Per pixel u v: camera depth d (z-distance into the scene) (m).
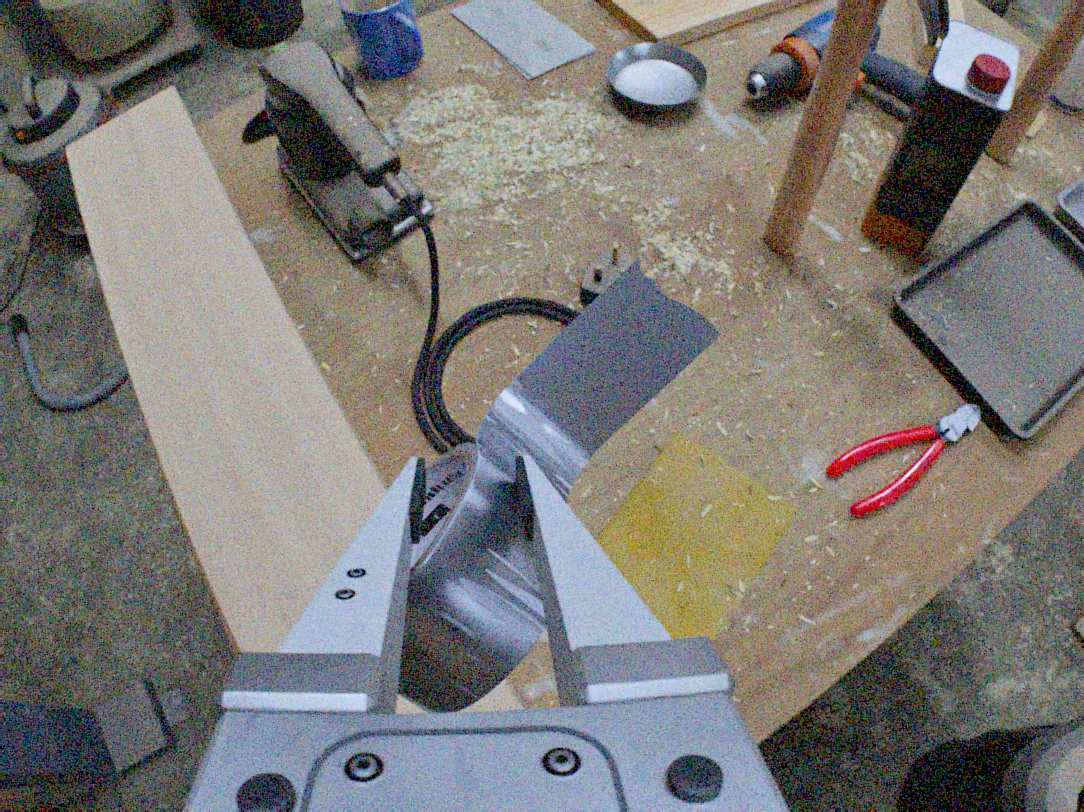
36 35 2.104
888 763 1.180
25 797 1.168
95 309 1.718
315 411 0.519
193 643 1.325
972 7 0.815
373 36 0.694
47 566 1.400
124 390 1.600
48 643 1.321
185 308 0.568
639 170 0.672
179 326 0.560
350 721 0.075
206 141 0.727
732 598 0.490
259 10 2.052
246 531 0.479
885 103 0.717
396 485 0.165
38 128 1.462
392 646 0.113
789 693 0.459
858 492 0.521
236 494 0.491
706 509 0.519
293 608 0.454
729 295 0.605
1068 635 1.257
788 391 0.562
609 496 0.529
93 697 1.270
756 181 0.664
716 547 0.507
